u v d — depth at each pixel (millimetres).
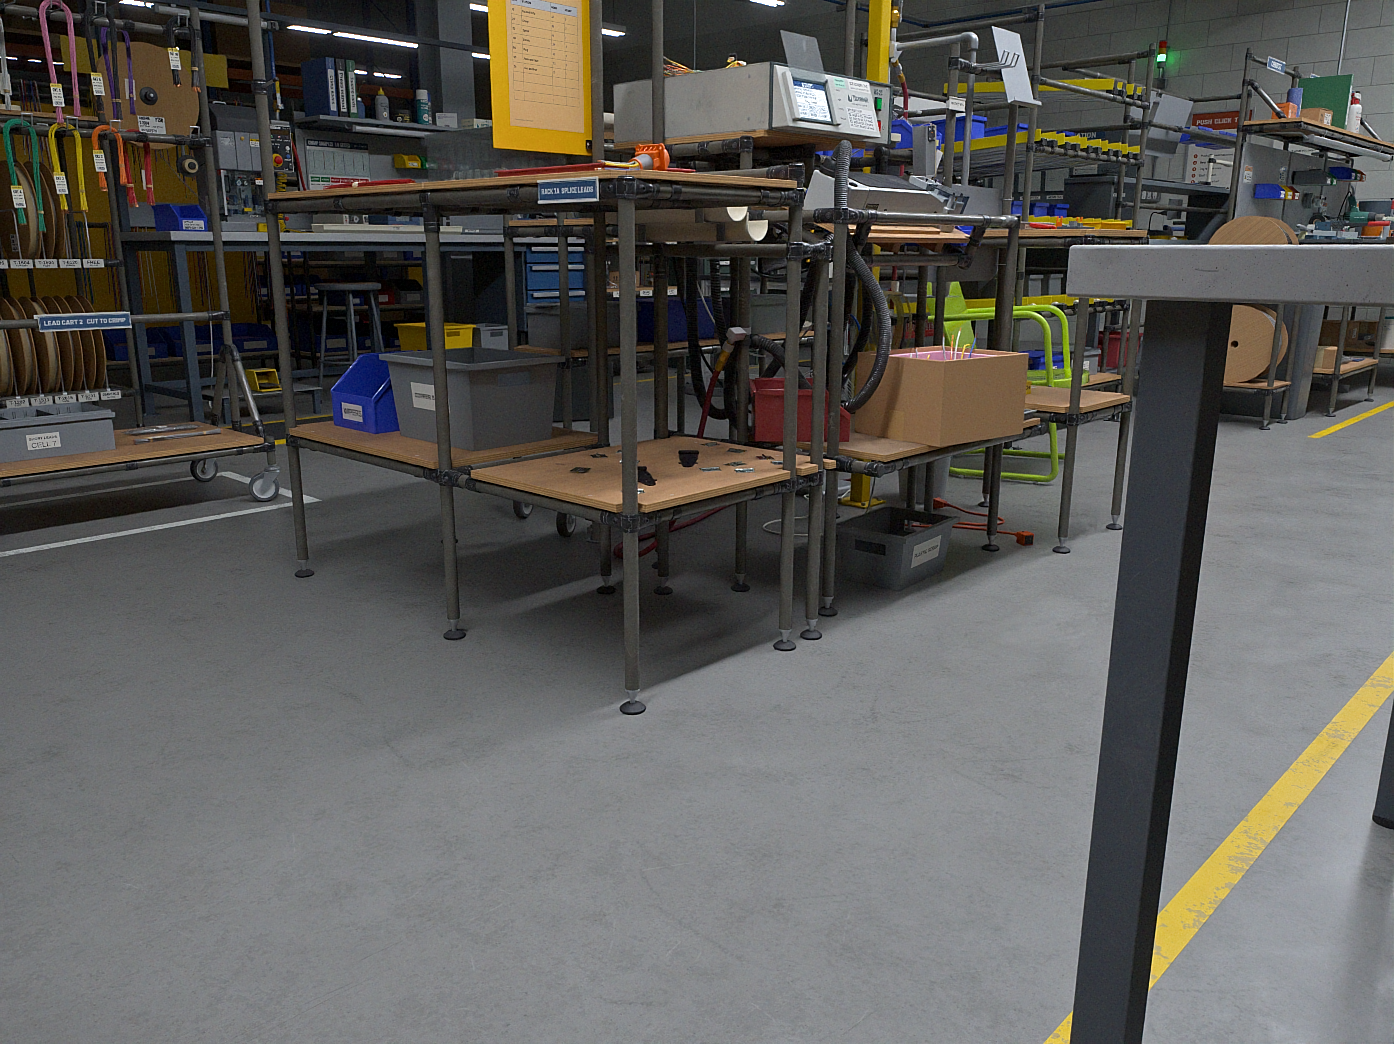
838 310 2414
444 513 2360
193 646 2383
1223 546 3199
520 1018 1234
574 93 2451
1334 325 7017
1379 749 1902
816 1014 1241
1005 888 1486
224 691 2142
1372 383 6238
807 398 2574
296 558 3059
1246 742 1928
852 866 1539
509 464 2320
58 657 2318
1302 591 2779
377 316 6490
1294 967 1324
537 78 2372
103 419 3422
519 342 7674
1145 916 770
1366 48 8072
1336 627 2515
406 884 1493
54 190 4730
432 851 1575
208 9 5197
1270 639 2437
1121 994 780
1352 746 1913
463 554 3102
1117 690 741
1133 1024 794
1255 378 5637
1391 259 564
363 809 1692
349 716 2028
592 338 3088
